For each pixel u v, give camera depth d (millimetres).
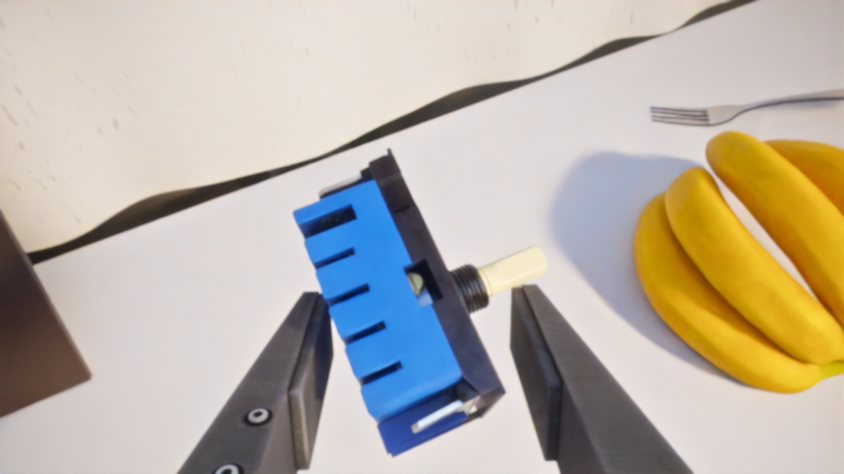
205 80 459
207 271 444
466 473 321
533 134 535
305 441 85
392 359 87
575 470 77
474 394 86
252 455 69
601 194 471
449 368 86
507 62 590
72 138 448
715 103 547
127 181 496
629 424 73
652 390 347
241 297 423
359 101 534
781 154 384
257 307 416
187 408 363
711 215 346
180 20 424
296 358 89
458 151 526
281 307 414
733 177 366
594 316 388
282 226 474
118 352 397
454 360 86
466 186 491
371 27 499
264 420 75
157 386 376
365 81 526
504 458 325
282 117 500
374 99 543
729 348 333
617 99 564
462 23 552
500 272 112
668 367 357
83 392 377
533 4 554
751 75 576
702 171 388
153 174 503
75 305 430
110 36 418
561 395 84
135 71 439
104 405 369
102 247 473
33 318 359
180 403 366
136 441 350
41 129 428
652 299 371
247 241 464
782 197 331
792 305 311
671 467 65
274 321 406
